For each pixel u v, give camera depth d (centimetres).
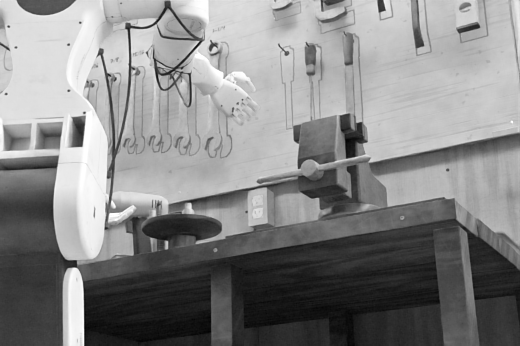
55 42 162.7
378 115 256.1
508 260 192.7
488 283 212.1
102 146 160.7
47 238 146.3
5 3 167.4
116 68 309.8
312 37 274.6
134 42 309.2
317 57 271.6
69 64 161.0
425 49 255.0
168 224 204.3
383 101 256.6
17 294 147.9
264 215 261.6
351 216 173.4
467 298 163.3
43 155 152.6
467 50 248.7
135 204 238.4
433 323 233.6
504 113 238.5
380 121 255.2
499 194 235.0
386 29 262.9
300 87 271.5
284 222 263.1
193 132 286.1
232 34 289.8
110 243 291.9
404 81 255.3
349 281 207.3
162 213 241.8
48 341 146.6
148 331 257.9
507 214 232.5
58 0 167.8
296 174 174.6
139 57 306.2
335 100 264.3
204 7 172.9
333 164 171.1
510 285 214.5
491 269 199.6
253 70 281.7
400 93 254.8
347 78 259.9
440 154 245.9
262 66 280.5
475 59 246.8
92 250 150.3
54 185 146.9
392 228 168.7
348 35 263.7
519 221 230.5
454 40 251.5
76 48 162.8
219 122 282.3
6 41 340.2
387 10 264.6
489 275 204.7
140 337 266.3
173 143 282.1
